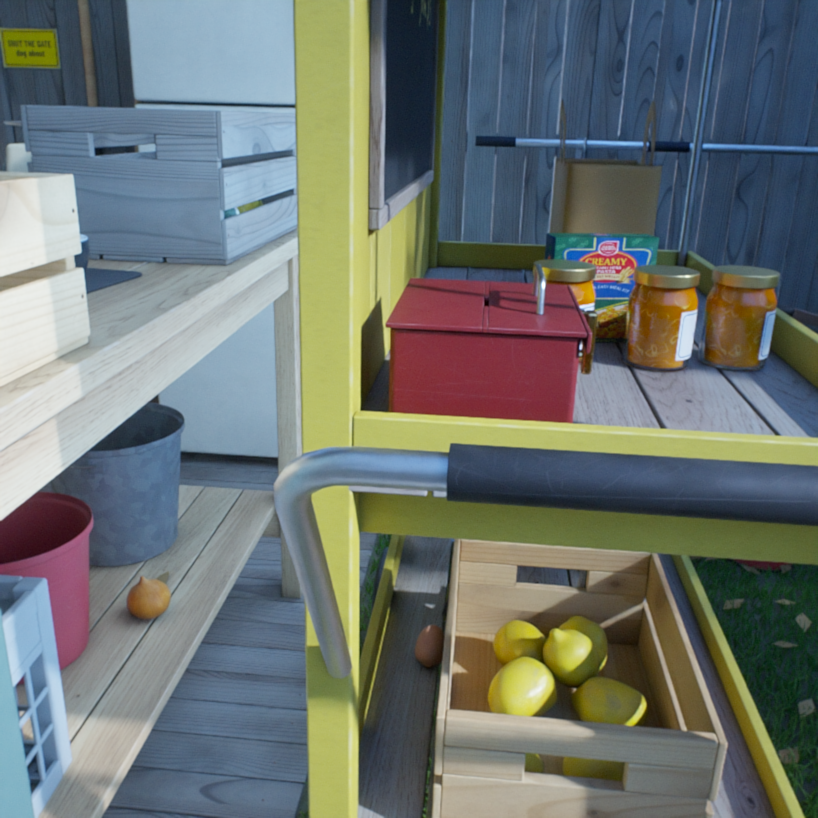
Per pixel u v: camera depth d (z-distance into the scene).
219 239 1.216
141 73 2.214
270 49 2.162
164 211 1.211
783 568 2.046
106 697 1.201
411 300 0.719
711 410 0.782
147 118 1.168
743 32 2.578
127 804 1.315
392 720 1.028
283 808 1.316
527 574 1.369
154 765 1.395
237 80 2.196
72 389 0.724
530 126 2.734
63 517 1.340
